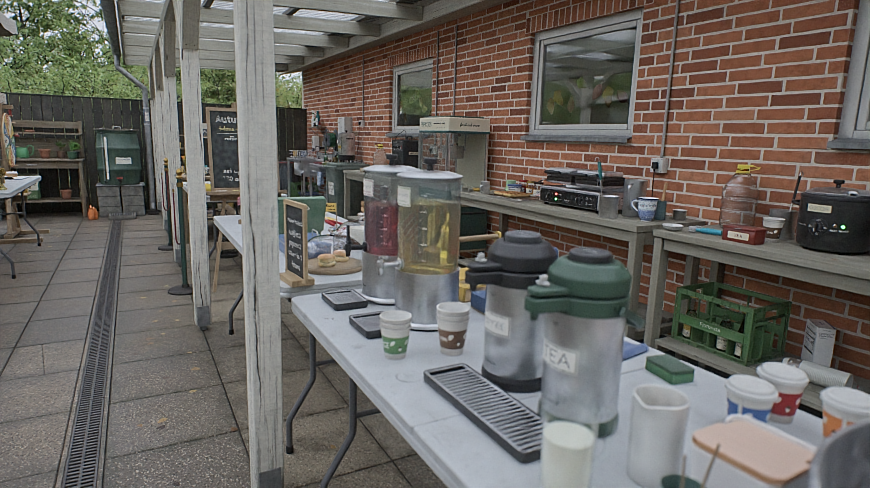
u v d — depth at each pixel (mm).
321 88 8928
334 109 8434
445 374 1190
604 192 3357
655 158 3250
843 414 946
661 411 817
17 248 5733
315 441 2296
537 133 4325
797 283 2637
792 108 2609
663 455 830
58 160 7595
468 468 889
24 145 7797
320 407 2584
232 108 4376
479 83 4917
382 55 6732
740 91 2823
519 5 4353
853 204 2109
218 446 2238
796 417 1092
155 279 4707
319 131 9165
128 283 4560
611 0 3530
